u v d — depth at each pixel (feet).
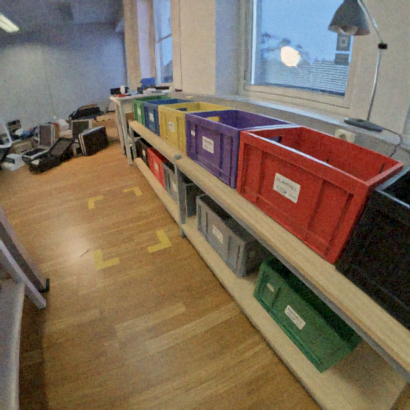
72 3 8.868
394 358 0.836
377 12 1.786
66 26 12.527
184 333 2.572
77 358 2.148
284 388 1.885
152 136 4.648
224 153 2.460
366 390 1.464
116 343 2.397
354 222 1.227
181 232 4.177
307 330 1.865
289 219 1.806
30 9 7.894
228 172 2.500
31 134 12.568
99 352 2.263
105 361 2.170
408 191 1.439
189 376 2.082
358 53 2.367
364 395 1.427
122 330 2.567
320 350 1.726
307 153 2.411
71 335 2.410
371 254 1.144
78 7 9.680
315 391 1.587
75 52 14.041
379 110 2.371
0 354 1.451
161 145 4.022
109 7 10.847
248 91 4.894
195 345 2.427
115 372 2.066
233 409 1.740
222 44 4.371
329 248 1.472
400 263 0.963
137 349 2.351
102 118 10.860
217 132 2.461
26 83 13.239
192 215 4.257
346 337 2.004
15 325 1.771
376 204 1.032
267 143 1.754
